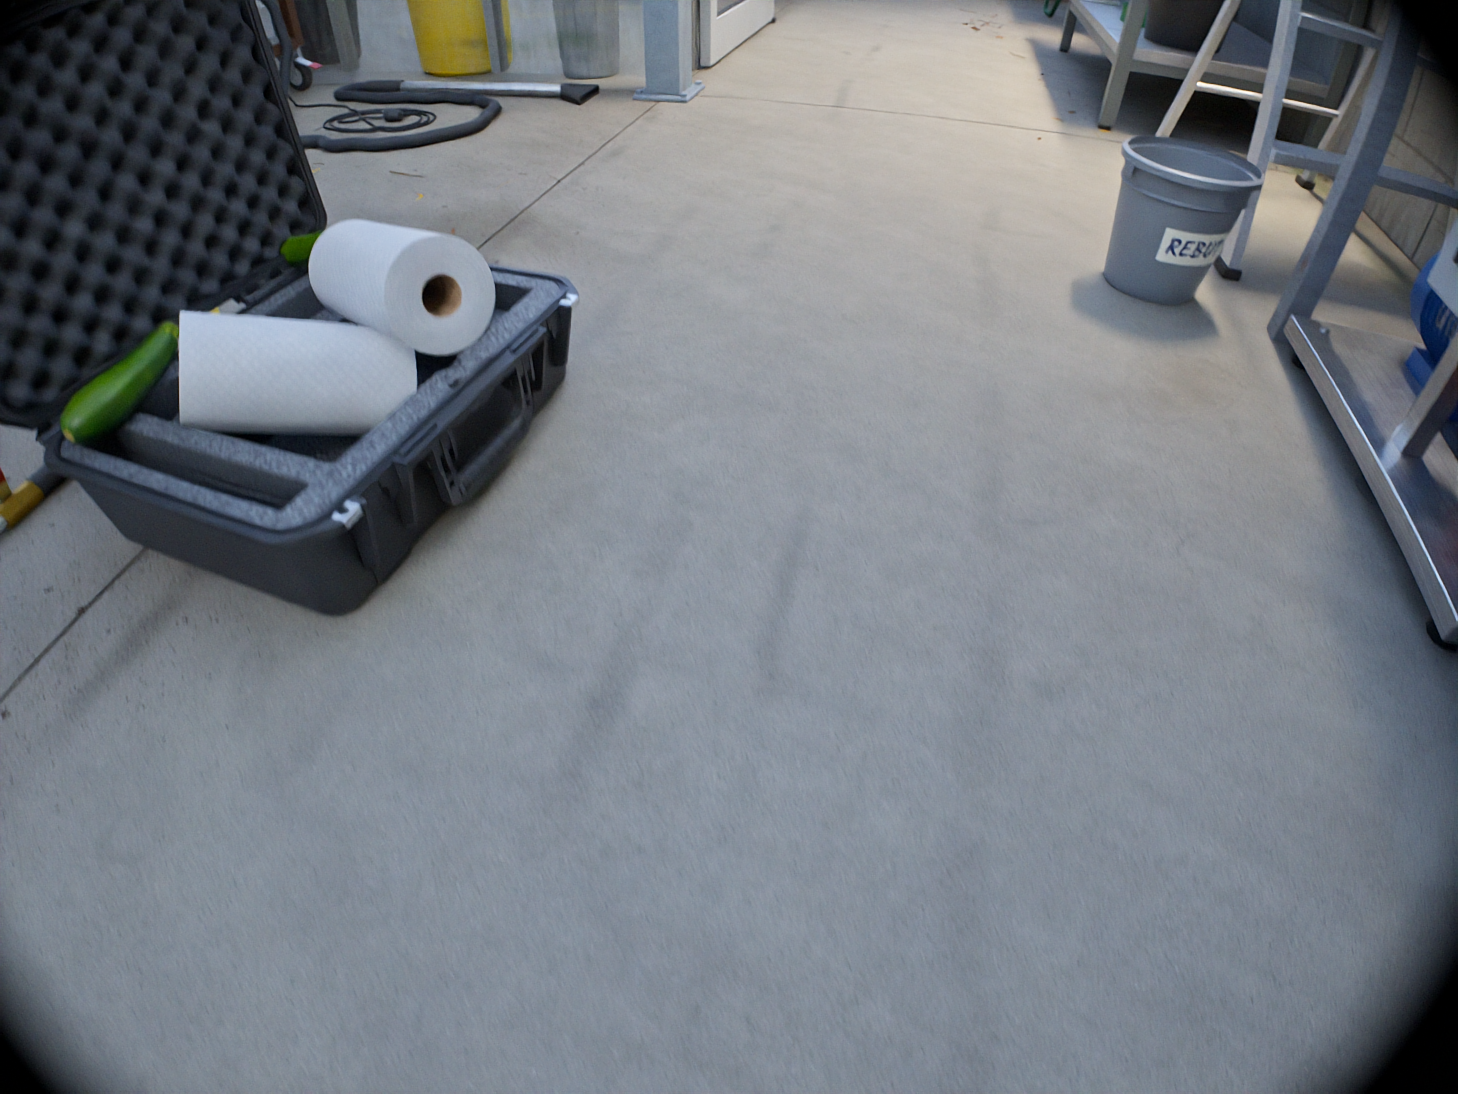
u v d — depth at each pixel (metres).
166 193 0.786
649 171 1.589
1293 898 0.506
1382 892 0.501
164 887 0.512
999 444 0.900
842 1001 0.472
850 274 1.229
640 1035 0.457
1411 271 1.351
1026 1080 0.433
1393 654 0.666
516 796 0.577
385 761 0.596
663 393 0.976
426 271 0.746
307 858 0.536
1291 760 0.590
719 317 1.122
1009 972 0.482
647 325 1.104
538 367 0.869
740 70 2.296
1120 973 0.477
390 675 0.657
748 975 0.485
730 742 0.612
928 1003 0.470
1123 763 0.594
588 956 0.493
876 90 2.132
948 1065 0.442
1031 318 1.129
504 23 2.262
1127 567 0.753
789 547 0.773
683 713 0.631
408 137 1.719
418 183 1.556
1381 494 0.777
